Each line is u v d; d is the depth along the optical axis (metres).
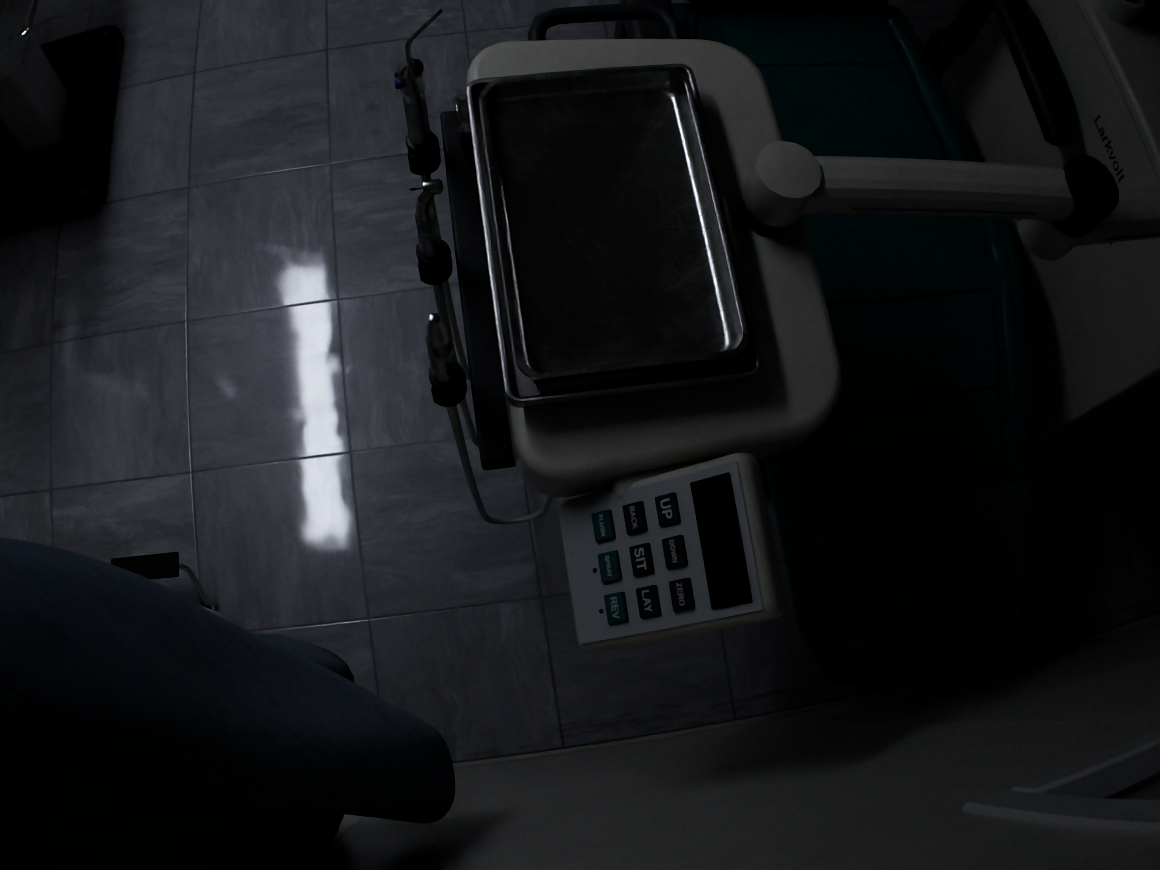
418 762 0.668
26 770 0.260
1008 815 0.432
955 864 0.374
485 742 1.630
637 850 0.583
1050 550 1.778
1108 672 1.007
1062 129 1.284
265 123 1.922
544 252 0.797
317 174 1.895
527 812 0.863
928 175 0.786
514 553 1.720
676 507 0.761
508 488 1.750
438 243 0.849
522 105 0.834
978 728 0.849
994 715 0.921
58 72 1.902
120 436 1.730
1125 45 1.185
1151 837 0.295
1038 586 1.757
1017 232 1.600
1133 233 0.874
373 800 0.560
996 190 0.789
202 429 1.744
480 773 1.408
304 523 1.711
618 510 0.794
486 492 1.746
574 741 1.639
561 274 0.793
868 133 1.475
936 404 1.339
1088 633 1.737
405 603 1.685
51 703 0.293
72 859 0.276
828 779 0.749
